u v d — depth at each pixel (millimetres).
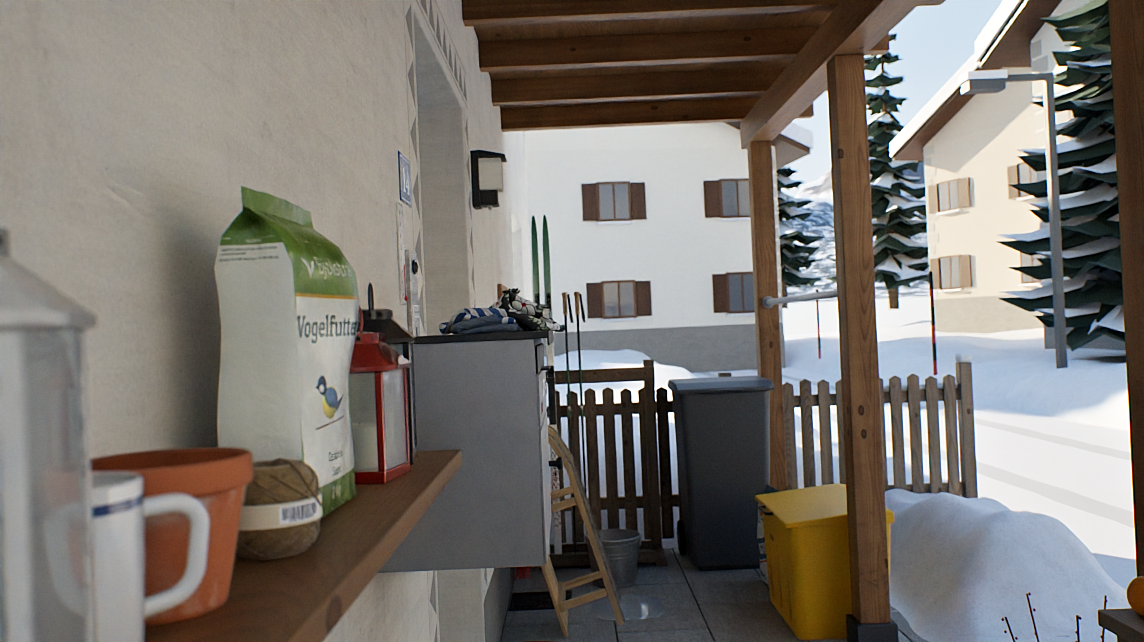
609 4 3647
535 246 5635
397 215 2044
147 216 832
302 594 627
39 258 659
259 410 838
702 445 5058
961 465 5628
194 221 937
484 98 4537
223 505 588
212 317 973
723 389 5010
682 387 5066
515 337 1601
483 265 4096
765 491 4873
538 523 1604
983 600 3855
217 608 601
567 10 3647
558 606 4089
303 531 737
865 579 3743
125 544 496
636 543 4863
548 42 4319
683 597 4623
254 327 845
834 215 3857
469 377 1607
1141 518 1840
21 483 351
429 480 1088
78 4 728
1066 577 3891
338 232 1525
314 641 579
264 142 1167
